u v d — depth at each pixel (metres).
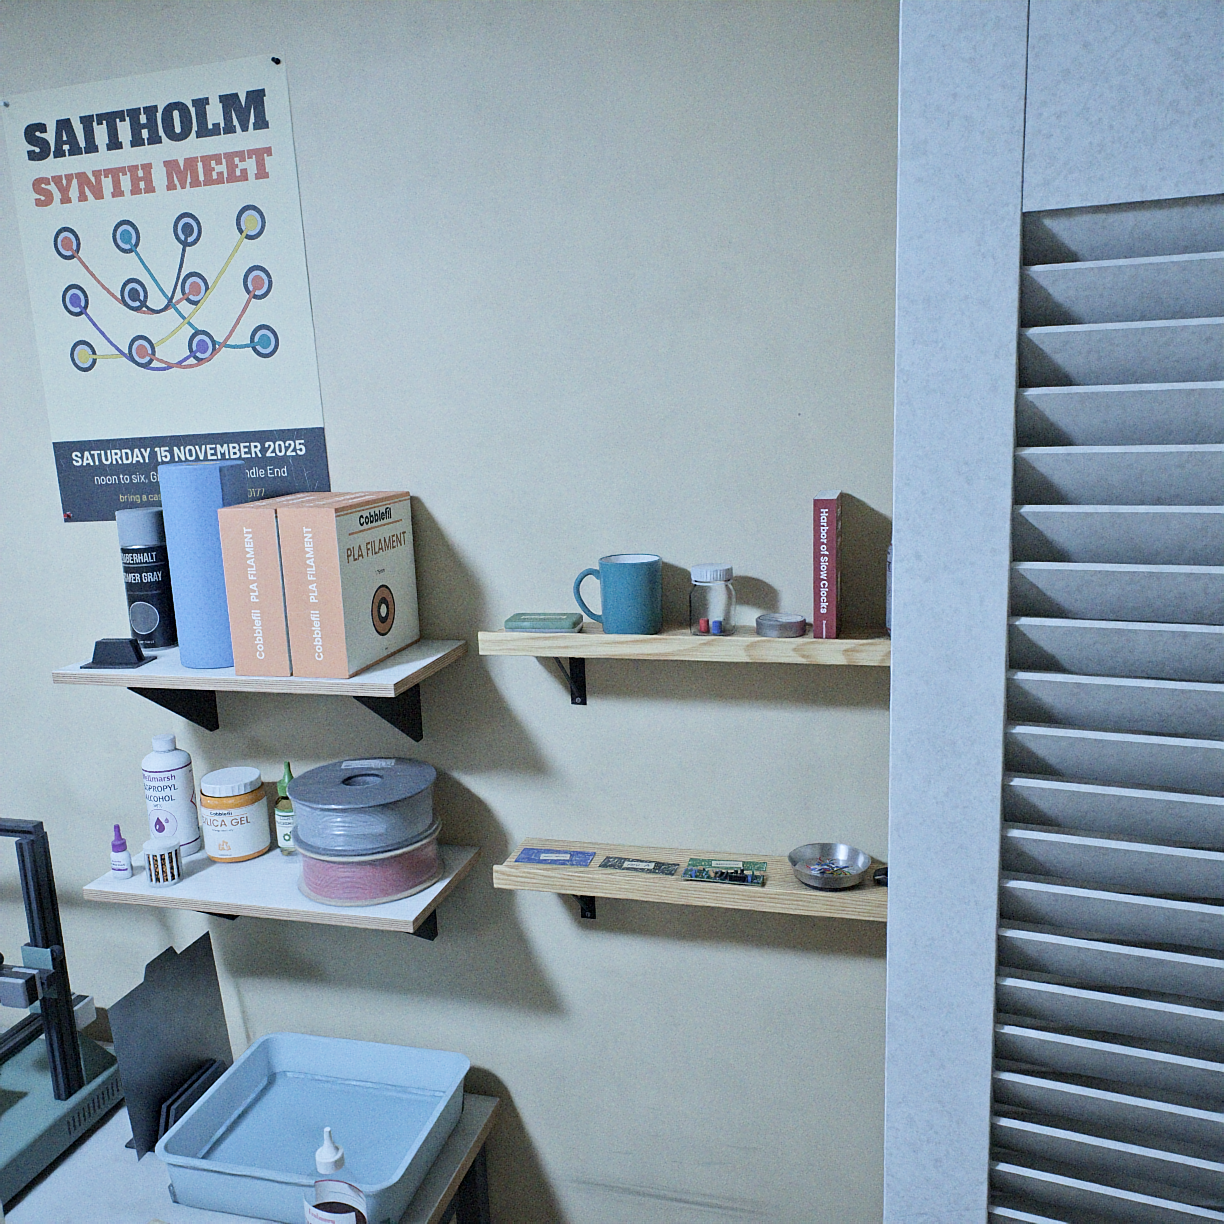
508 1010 1.685
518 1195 1.750
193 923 1.812
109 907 1.852
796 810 1.498
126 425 1.653
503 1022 1.691
